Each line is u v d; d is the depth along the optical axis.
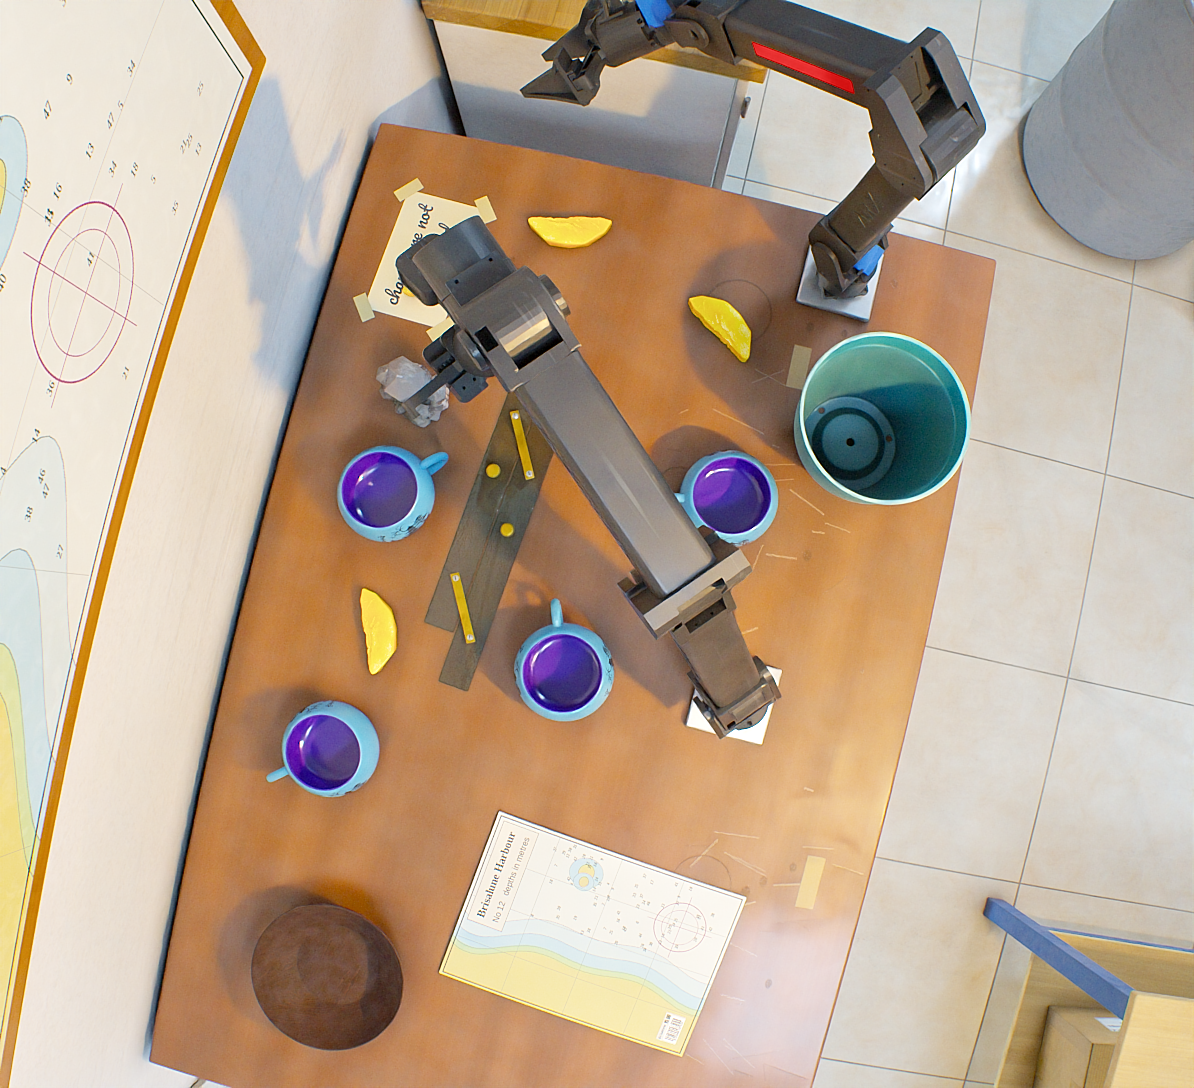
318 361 1.205
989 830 2.041
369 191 1.224
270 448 1.194
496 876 1.148
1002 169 2.168
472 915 1.144
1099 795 2.047
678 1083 1.131
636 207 1.223
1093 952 1.823
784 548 1.188
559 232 1.204
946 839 2.039
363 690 1.171
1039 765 2.053
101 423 0.746
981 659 2.073
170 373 0.889
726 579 0.750
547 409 0.717
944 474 1.040
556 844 1.152
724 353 1.208
